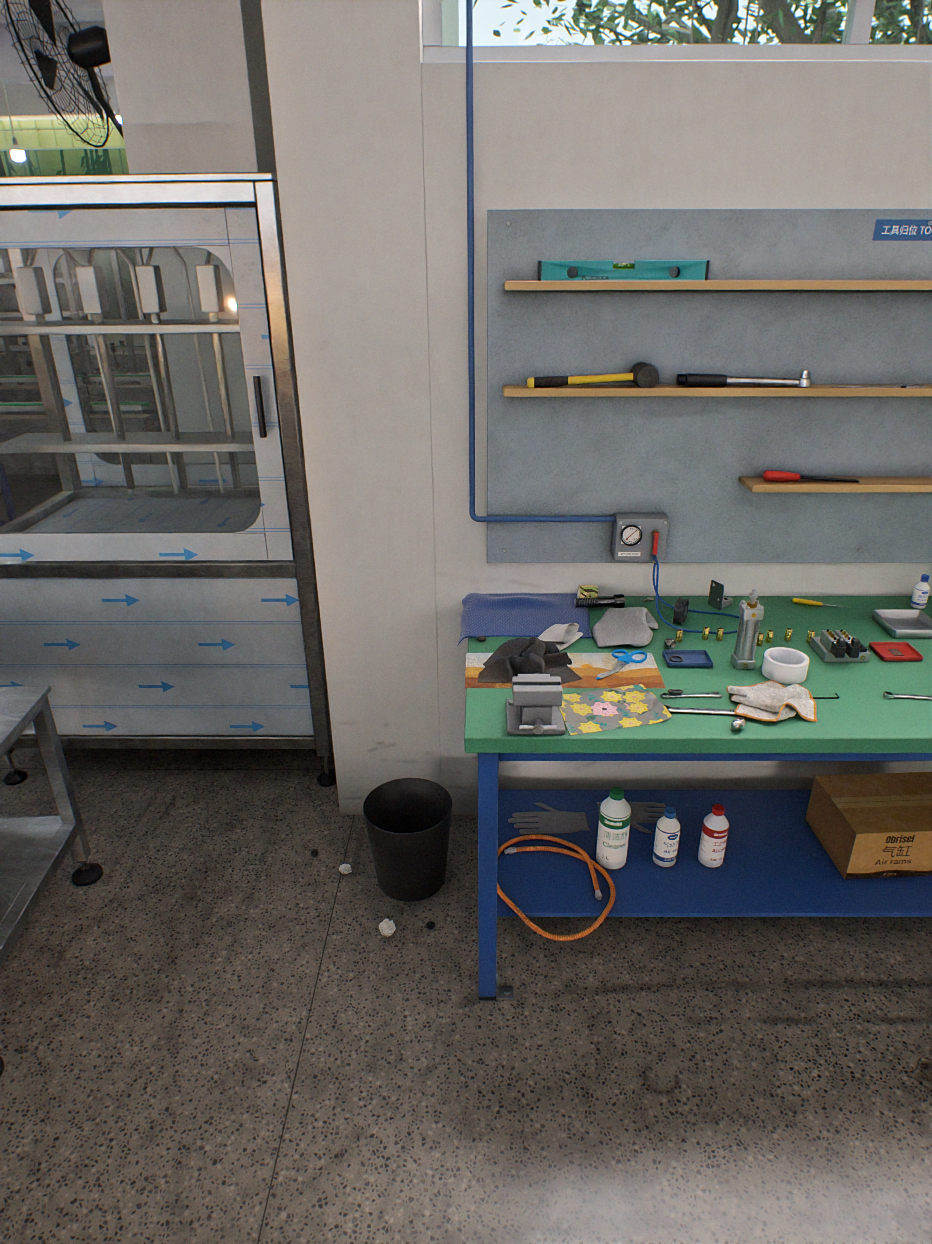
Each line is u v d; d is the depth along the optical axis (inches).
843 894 82.82
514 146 72.39
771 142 72.00
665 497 84.88
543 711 63.13
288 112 71.39
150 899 92.36
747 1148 66.21
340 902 91.86
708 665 75.05
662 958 84.29
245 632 102.32
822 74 69.67
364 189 74.03
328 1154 66.01
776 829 92.24
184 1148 66.46
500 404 80.82
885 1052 74.06
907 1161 65.06
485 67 69.76
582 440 82.32
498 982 81.66
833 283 71.28
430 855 88.94
